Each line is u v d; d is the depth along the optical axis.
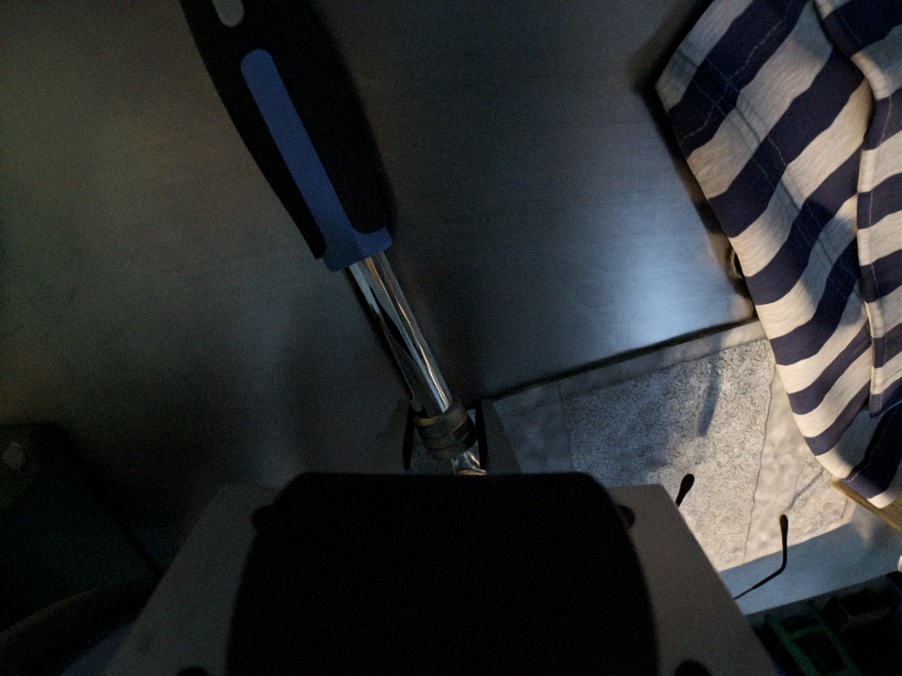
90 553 0.177
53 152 0.119
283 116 0.096
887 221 0.128
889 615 1.886
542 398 0.168
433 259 0.145
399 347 0.130
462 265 0.146
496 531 0.050
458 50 0.115
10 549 0.138
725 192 0.124
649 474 0.190
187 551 0.065
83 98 0.113
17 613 0.134
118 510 0.196
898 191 0.122
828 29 0.103
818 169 0.122
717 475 0.194
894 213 0.126
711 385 0.169
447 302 0.152
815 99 0.110
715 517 0.209
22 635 0.068
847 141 0.116
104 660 0.078
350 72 0.117
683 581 0.062
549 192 0.136
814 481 0.203
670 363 0.163
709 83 0.110
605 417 0.173
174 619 0.053
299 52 0.092
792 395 0.163
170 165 0.125
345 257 0.114
